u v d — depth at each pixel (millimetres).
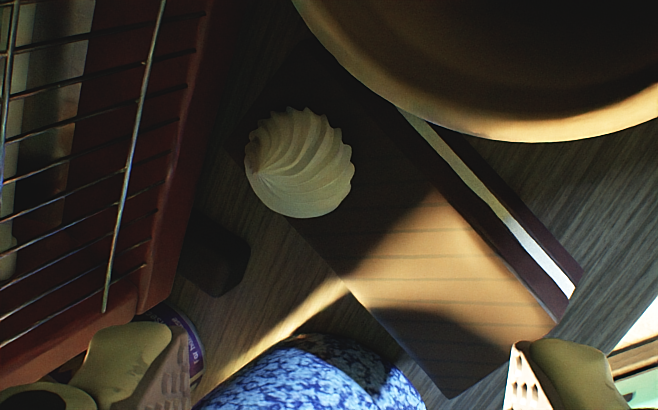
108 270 260
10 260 263
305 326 316
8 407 74
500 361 222
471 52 161
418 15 165
